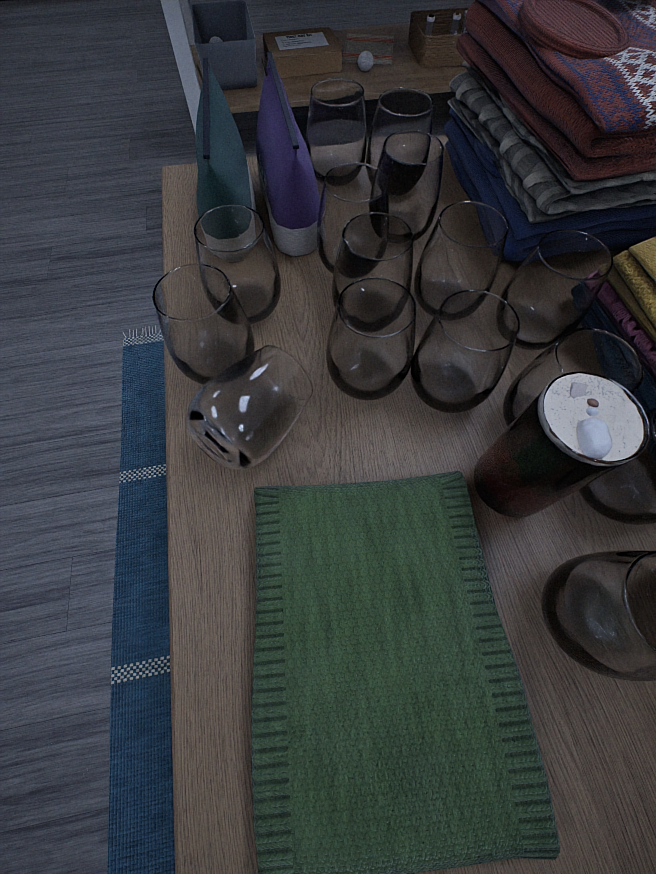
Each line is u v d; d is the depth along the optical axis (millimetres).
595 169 386
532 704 306
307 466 394
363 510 341
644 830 273
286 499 345
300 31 1750
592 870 265
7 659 932
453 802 255
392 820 250
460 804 255
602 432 238
